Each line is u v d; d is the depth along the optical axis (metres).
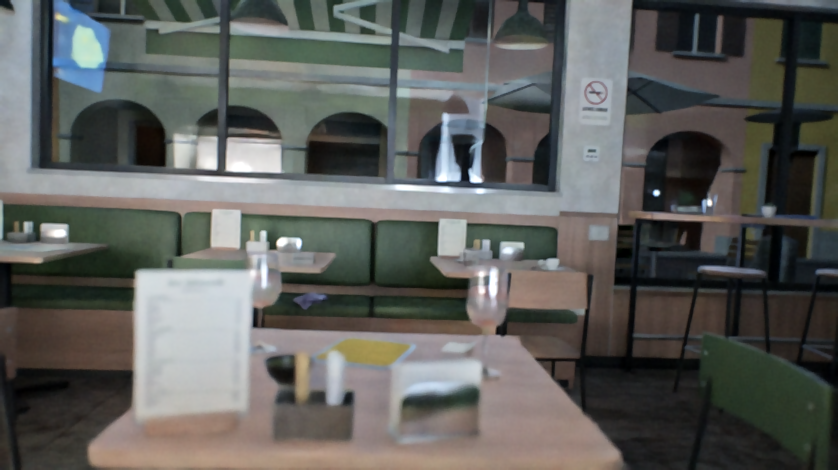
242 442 0.806
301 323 3.408
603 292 4.026
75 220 3.699
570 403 1.022
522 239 3.914
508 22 2.767
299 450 0.789
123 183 3.757
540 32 2.732
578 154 3.960
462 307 3.506
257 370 1.130
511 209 3.951
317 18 4.783
